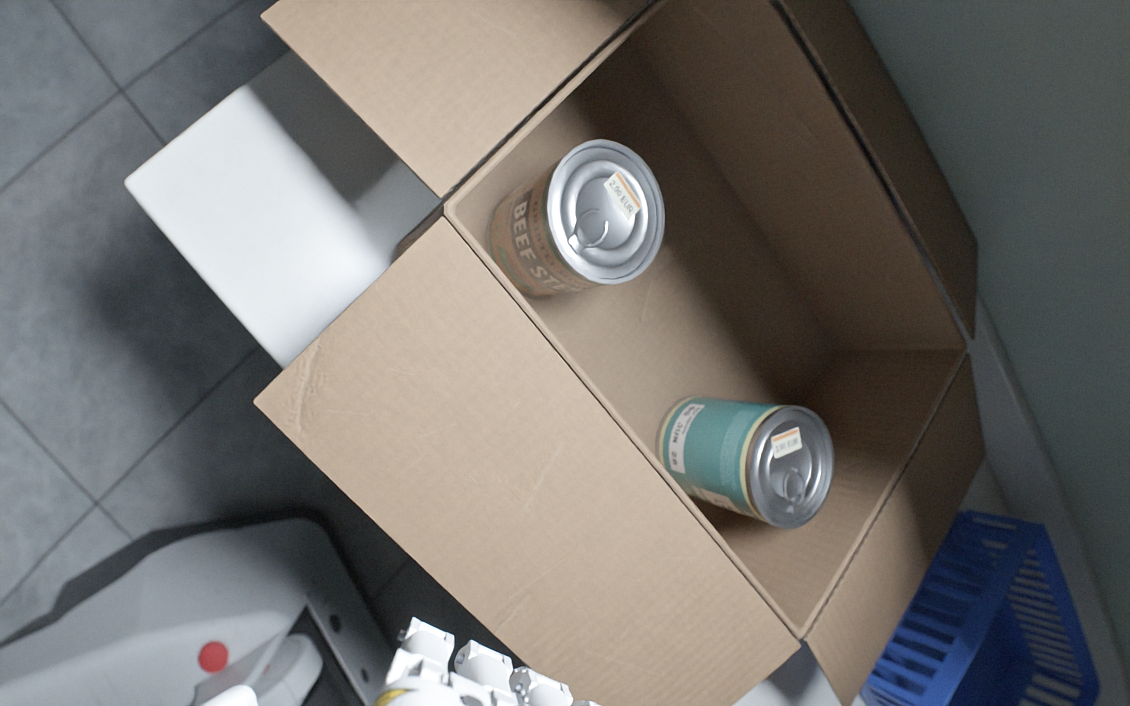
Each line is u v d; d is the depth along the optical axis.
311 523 1.109
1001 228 0.509
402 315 0.298
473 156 0.302
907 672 0.533
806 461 0.418
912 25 0.453
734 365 0.525
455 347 0.305
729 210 0.524
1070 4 0.361
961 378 0.462
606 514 0.339
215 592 0.886
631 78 0.486
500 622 0.344
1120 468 0.564
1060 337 0.530
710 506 0.514
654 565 0.351
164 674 0.787
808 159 0.449
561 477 0.330
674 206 0.501
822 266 0.517
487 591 0.338
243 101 0.374
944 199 0.496
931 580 0.639
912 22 0.452
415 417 0.310
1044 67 0.401
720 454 0.420
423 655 0.162
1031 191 0.467
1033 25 0.388
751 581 0.372
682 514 0.346
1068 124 0.413
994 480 0.692
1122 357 0.493
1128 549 0.617
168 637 0.794
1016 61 0.413
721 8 0.410
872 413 0.484
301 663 0.809
